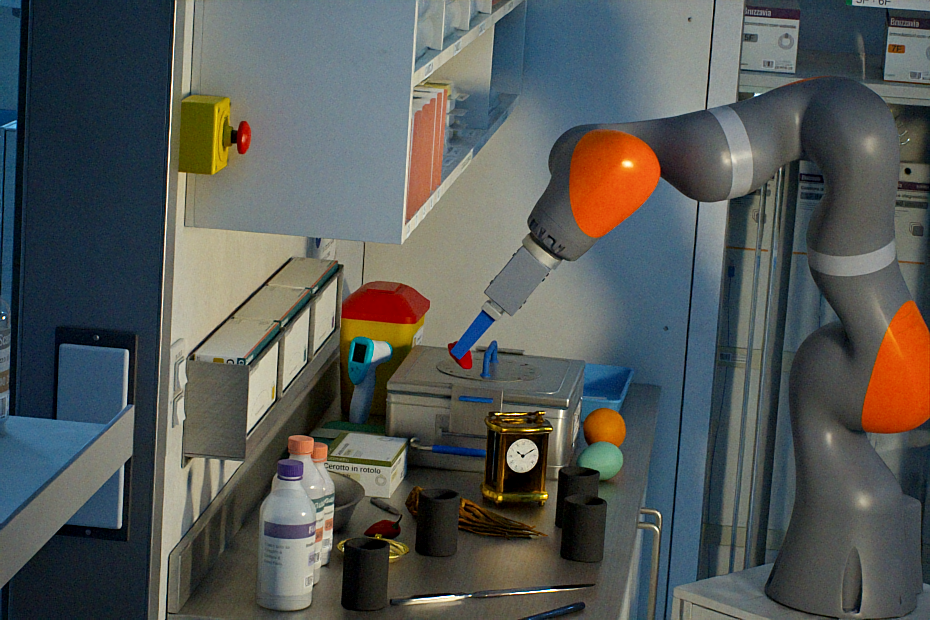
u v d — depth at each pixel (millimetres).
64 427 1996
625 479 4238
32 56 3178
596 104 4875
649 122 4044
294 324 3778
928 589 4442
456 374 4276
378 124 3282
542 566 3733
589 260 4927
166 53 3159
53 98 3183
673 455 4973
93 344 3223
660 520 4452
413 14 3254
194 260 3416
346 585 3481
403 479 4148
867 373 4193
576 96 4877
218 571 3609
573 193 3940
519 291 3990
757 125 4007
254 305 3754
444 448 4174
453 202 4936
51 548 3282
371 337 4522
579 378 4346
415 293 4611
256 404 3523
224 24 3282
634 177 3926
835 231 4114
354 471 4033
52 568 3287
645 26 4841
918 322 4205
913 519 4389
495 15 4272
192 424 3428
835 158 4034
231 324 3615
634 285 4926
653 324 4934
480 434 4193
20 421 2006
